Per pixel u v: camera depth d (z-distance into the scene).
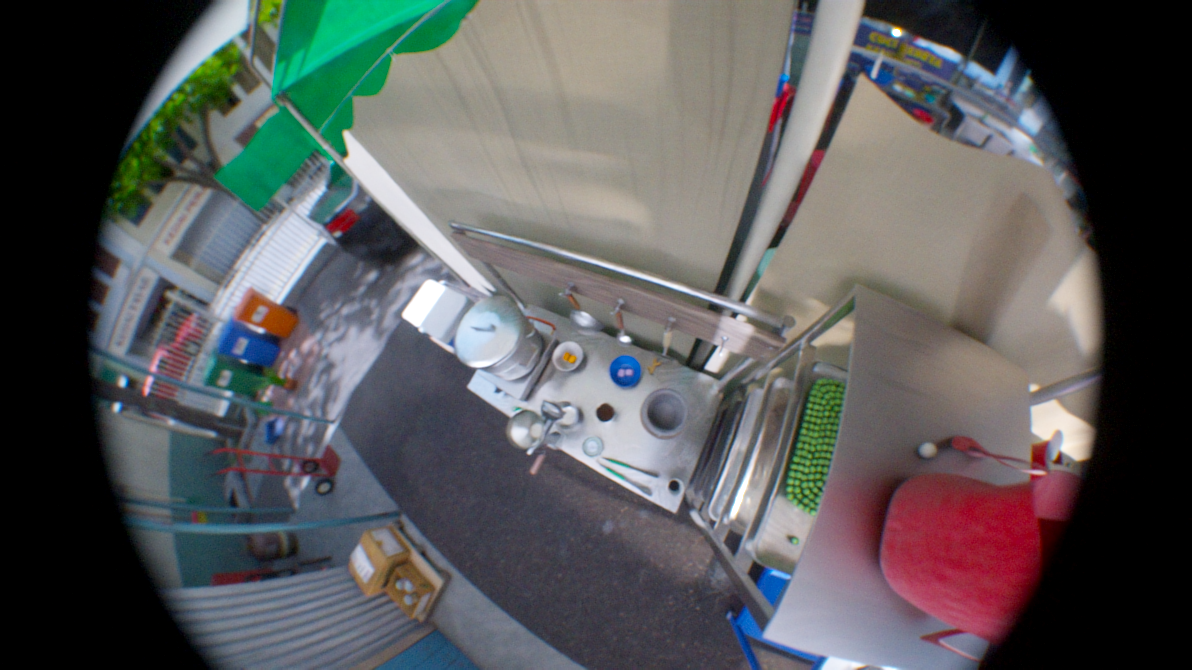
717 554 0.466
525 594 1.378
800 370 0.549
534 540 1.522
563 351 1.293
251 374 2.687
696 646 1.081
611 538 1.455
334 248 3.819
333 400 2.370
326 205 2.313
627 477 1.022
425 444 1.948
